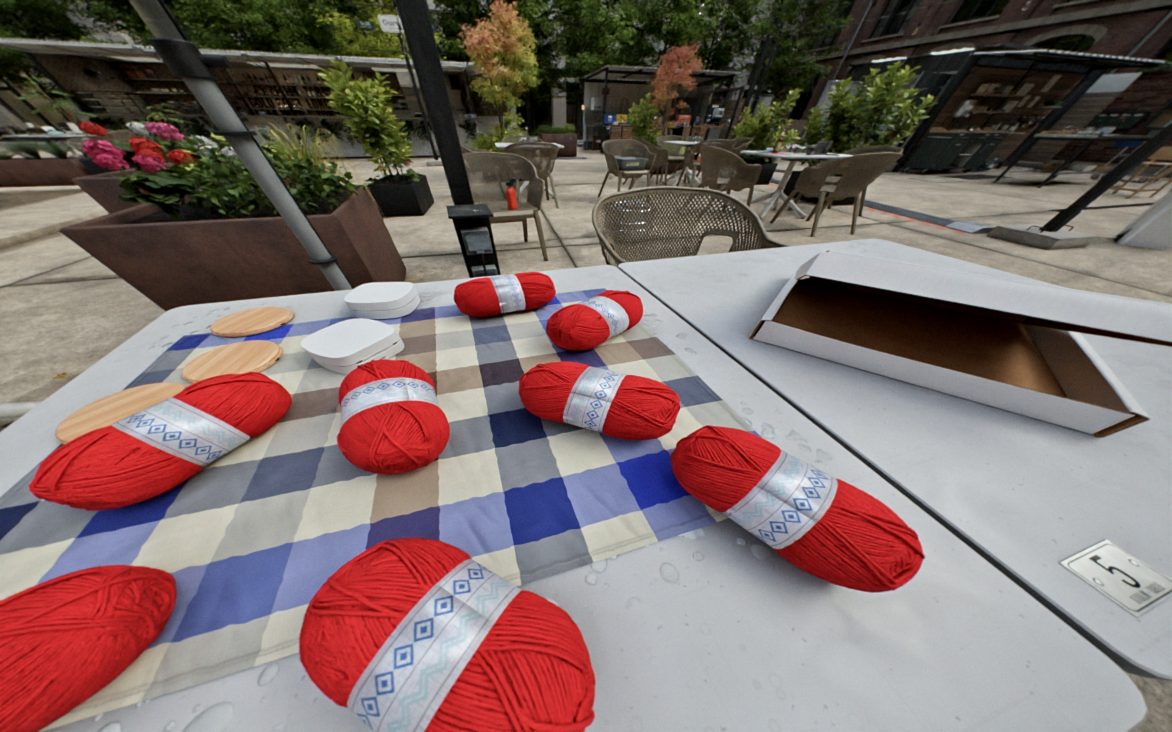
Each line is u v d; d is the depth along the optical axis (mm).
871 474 280
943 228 3370
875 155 2579
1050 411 323
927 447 304
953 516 251
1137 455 299
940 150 6593
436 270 2313
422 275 2236
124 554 223
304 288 1413
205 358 390
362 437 238
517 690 131
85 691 151
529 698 130
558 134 9262
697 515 248
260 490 262
